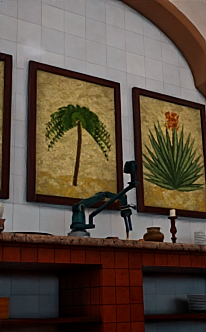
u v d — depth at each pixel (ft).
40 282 11.506
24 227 11.603
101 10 14.397
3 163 11.542
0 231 9.348
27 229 11.632
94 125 13.246
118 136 13.516
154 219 13.698
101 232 12.693
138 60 14.727
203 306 12.271
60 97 12.871
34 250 9.598
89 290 10.619
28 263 9.814
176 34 15.389
